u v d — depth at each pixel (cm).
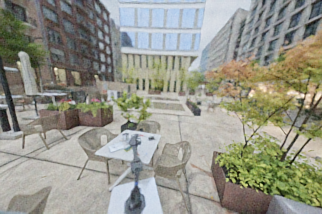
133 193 99.0
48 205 152.5
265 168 154.5
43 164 221.3
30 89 433.0
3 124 313.8
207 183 195.7
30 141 297.1
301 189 129.2
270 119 143.2
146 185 123.6
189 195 172.4
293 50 123.0
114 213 97.8
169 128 427.8
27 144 283.8
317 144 388.8
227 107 158.6
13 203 102.9
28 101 562.9
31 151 258.1
